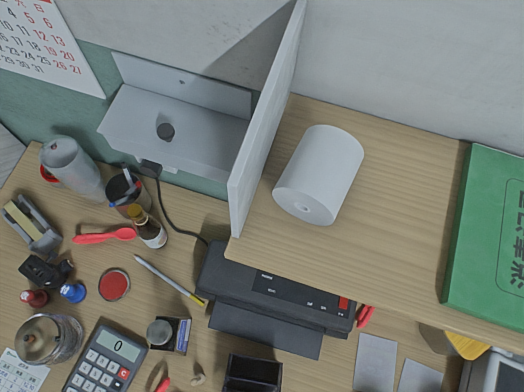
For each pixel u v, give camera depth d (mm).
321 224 391
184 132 539
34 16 488
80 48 531
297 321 782
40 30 512
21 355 671
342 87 437
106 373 746
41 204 894
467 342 707
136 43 482
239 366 761
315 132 381
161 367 773
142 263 843
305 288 762
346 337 764
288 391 765
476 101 393
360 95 439
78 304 813
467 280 373
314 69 425
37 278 743
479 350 704
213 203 911
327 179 354
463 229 393
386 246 400
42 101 732
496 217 399
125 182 871
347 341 805
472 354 701
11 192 902
